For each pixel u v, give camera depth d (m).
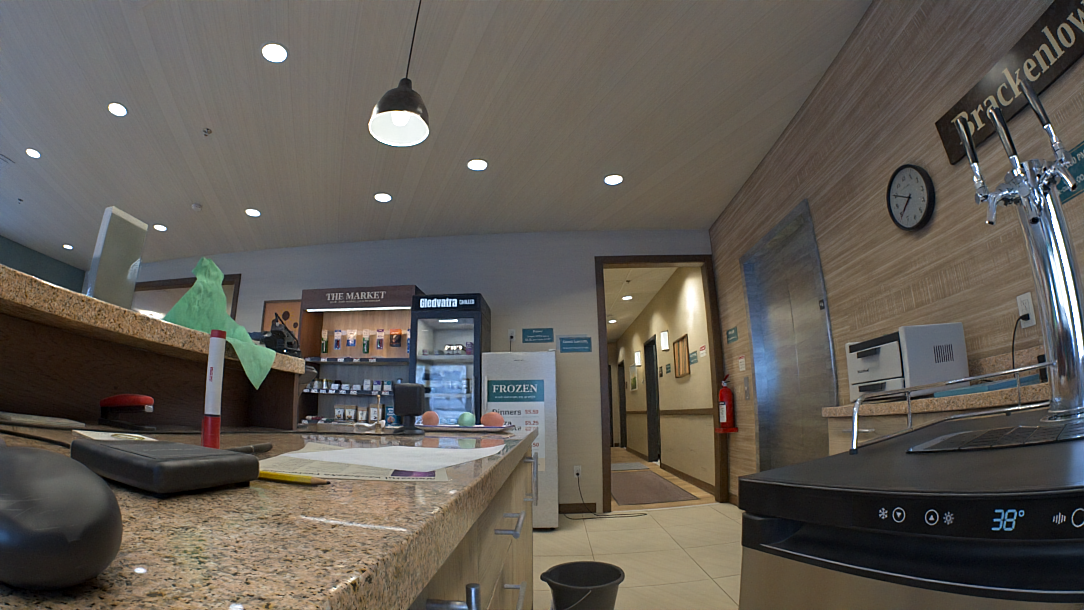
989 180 1.023
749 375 3.459
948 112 1.158
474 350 3.611
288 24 1.761
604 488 3.864
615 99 2.486
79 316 0.430
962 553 0.189
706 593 1.810
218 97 2.182
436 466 0.483
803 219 2.493
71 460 0.094
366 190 3.539
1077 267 0.257
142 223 0.700
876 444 0.490
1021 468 0.183
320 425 1.473
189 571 0.113
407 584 0.190
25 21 1.059
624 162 3.194
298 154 2.923
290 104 2.372
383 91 2.364
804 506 0.329
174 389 0.786
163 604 0.085
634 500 4.277
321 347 4.360
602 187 3.584
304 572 0.137
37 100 1.638
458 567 0.420
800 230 2.704
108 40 1.479
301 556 0.153
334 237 4.489
